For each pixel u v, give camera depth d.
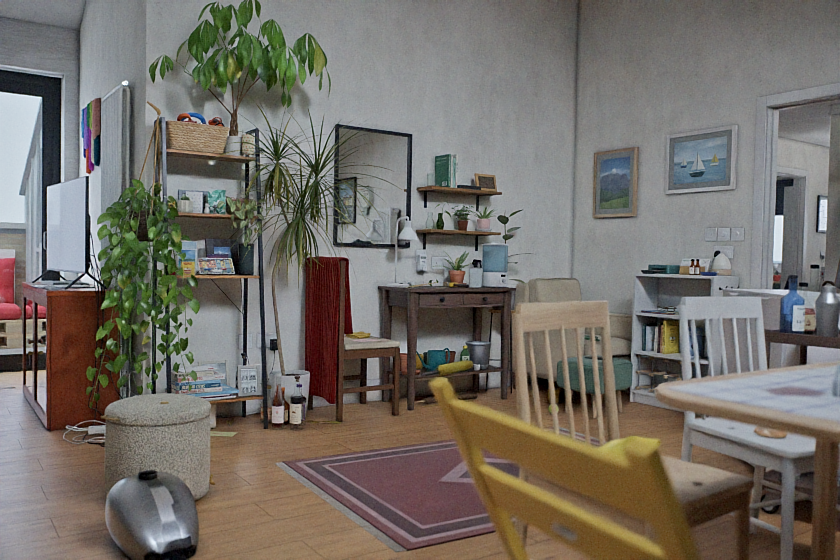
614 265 5.720
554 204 5.966
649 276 5.089
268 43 4.550
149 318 4.214
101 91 5.205
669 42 5.295
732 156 4.854
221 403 4.453
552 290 5.599
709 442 2.415
